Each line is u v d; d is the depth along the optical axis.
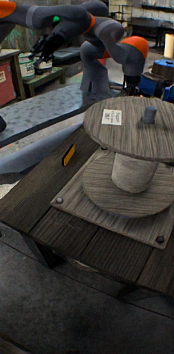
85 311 1.008
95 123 0.444
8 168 1.514
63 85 3.199
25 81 2.660
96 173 0.653
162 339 0.846
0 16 0.772
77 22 0.728
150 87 1.183
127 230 0.547
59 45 0.786
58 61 3.546
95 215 0.586
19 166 1.525
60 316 0.990
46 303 1.048
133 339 0.866
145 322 0.934
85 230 0.571
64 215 0.609
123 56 0.814
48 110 1.342
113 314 0.986
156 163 0.502
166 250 0.512
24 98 2.532
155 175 0.639
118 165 0.546
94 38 1.105
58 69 2.996
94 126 0.435
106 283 1.129
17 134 1.167
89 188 0.611
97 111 0.482
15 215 0.612
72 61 3.778
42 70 2.889
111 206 0.563
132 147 0.383
